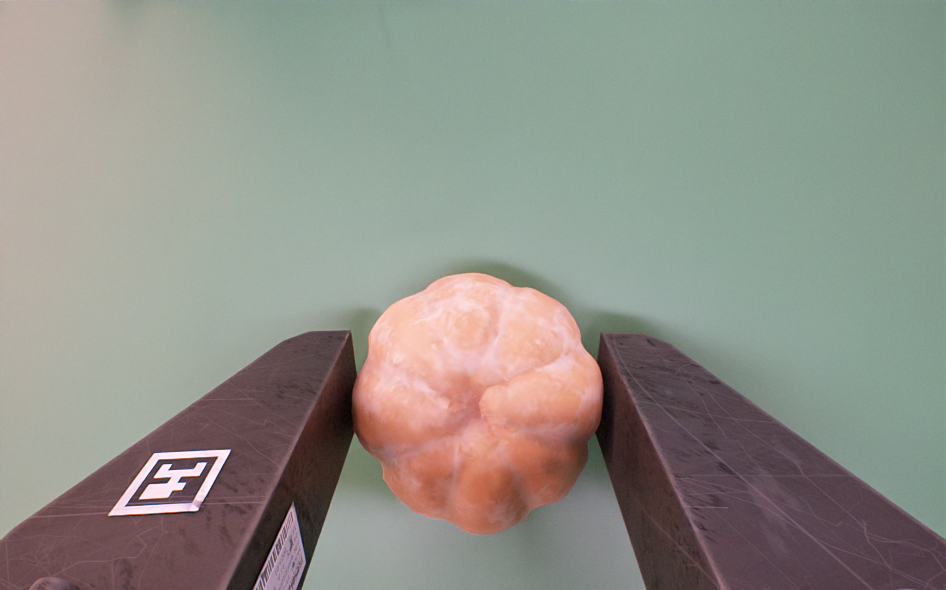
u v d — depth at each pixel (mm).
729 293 135
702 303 135
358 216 143
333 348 109
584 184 139
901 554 63
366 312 142
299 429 84
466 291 105
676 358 106
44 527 67
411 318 105
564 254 139
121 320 148
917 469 130
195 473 75
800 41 135
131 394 147
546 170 140
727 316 135
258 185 146
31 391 150
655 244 137
